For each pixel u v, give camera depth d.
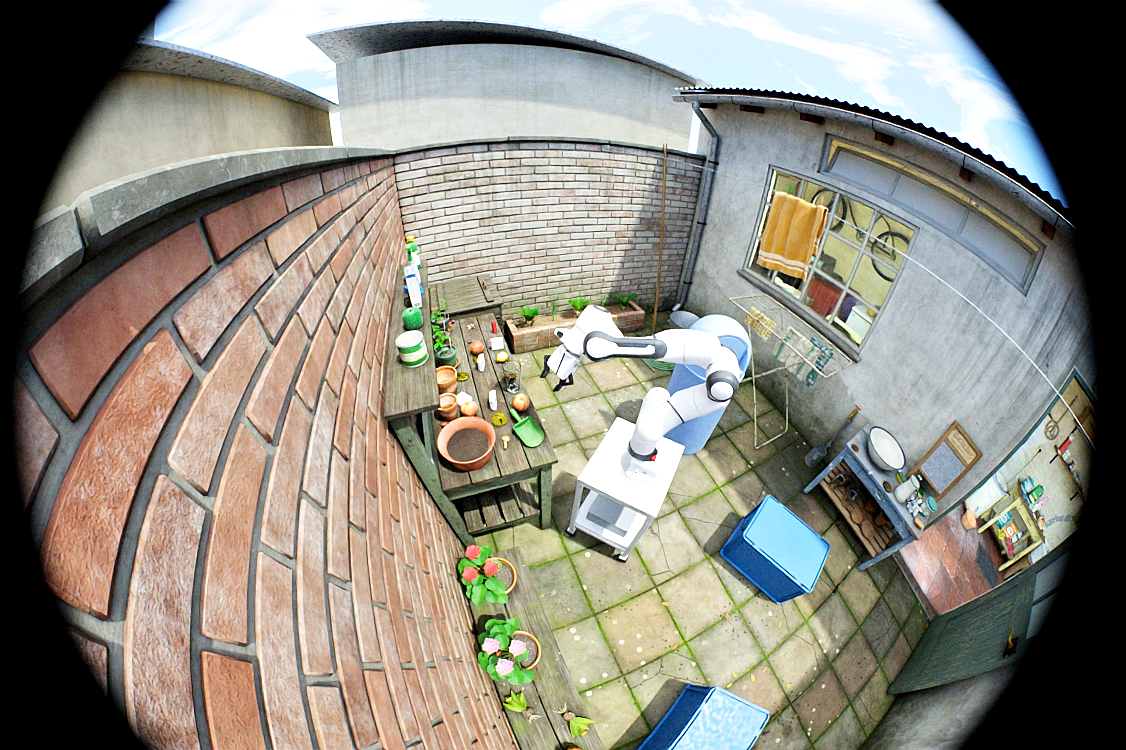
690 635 1.329
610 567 1.672
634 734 0.929
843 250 2.970
